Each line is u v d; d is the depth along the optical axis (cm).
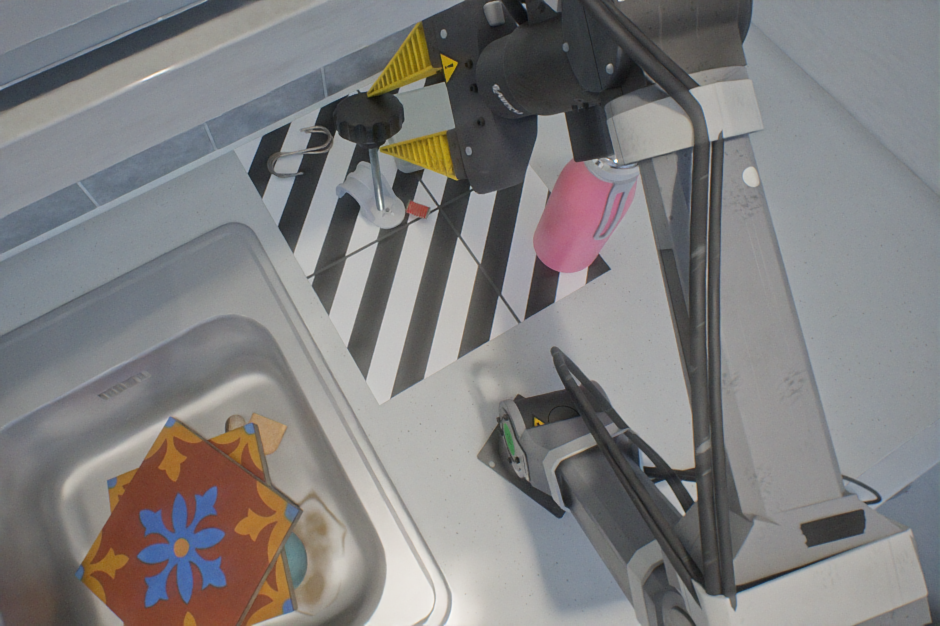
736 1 27.0
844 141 82.9
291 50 20.4
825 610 25.5
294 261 78.3
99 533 79.5
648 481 45.9
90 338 74.9
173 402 87.7
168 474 79.4
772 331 26.8
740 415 26.5
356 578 79.4
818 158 82.0
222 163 84.1
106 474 85.1
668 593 30.6
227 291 76.8
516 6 38.7
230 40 18.9
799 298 74.7
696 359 25.0
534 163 82.9
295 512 73.1
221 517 75.5
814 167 81.5
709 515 25.1
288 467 84.9
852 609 25.7
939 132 76.1
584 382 45.8
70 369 73.5
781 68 87.8
